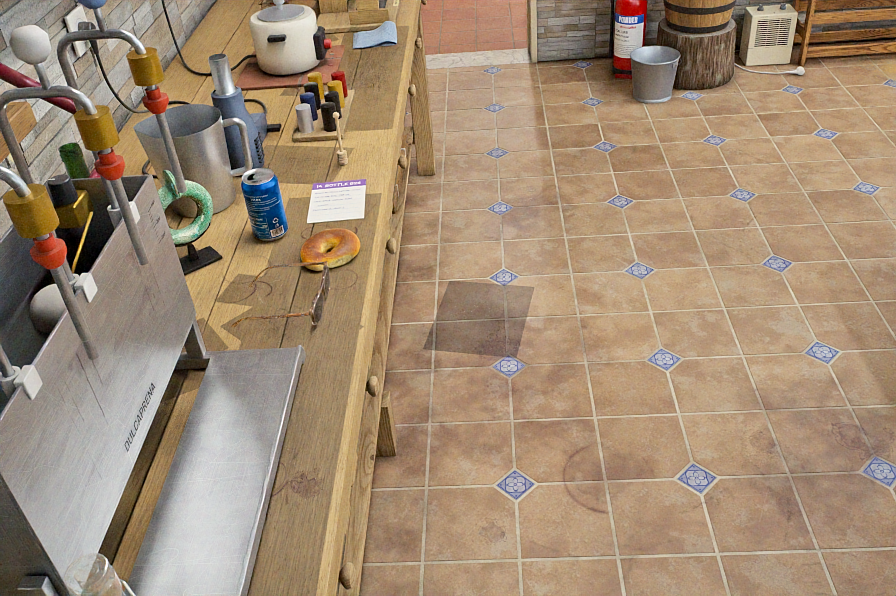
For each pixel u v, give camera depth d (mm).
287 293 1389
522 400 2379
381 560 1989
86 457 859
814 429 2210
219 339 1305
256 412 1125
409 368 2524
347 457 1092
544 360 2506
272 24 2042
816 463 2120
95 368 888
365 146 1794
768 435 2206
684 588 1869
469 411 2361
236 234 1549
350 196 1625
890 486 2047
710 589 1862
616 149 3518
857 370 2372
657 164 3392
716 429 2237
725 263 2823
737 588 1859
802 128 3543
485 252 2984
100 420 893
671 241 2950
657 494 2081
